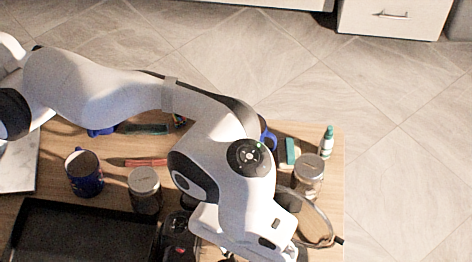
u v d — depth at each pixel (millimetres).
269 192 997
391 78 2835
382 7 2720
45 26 2959
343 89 2794
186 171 1006
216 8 3050
